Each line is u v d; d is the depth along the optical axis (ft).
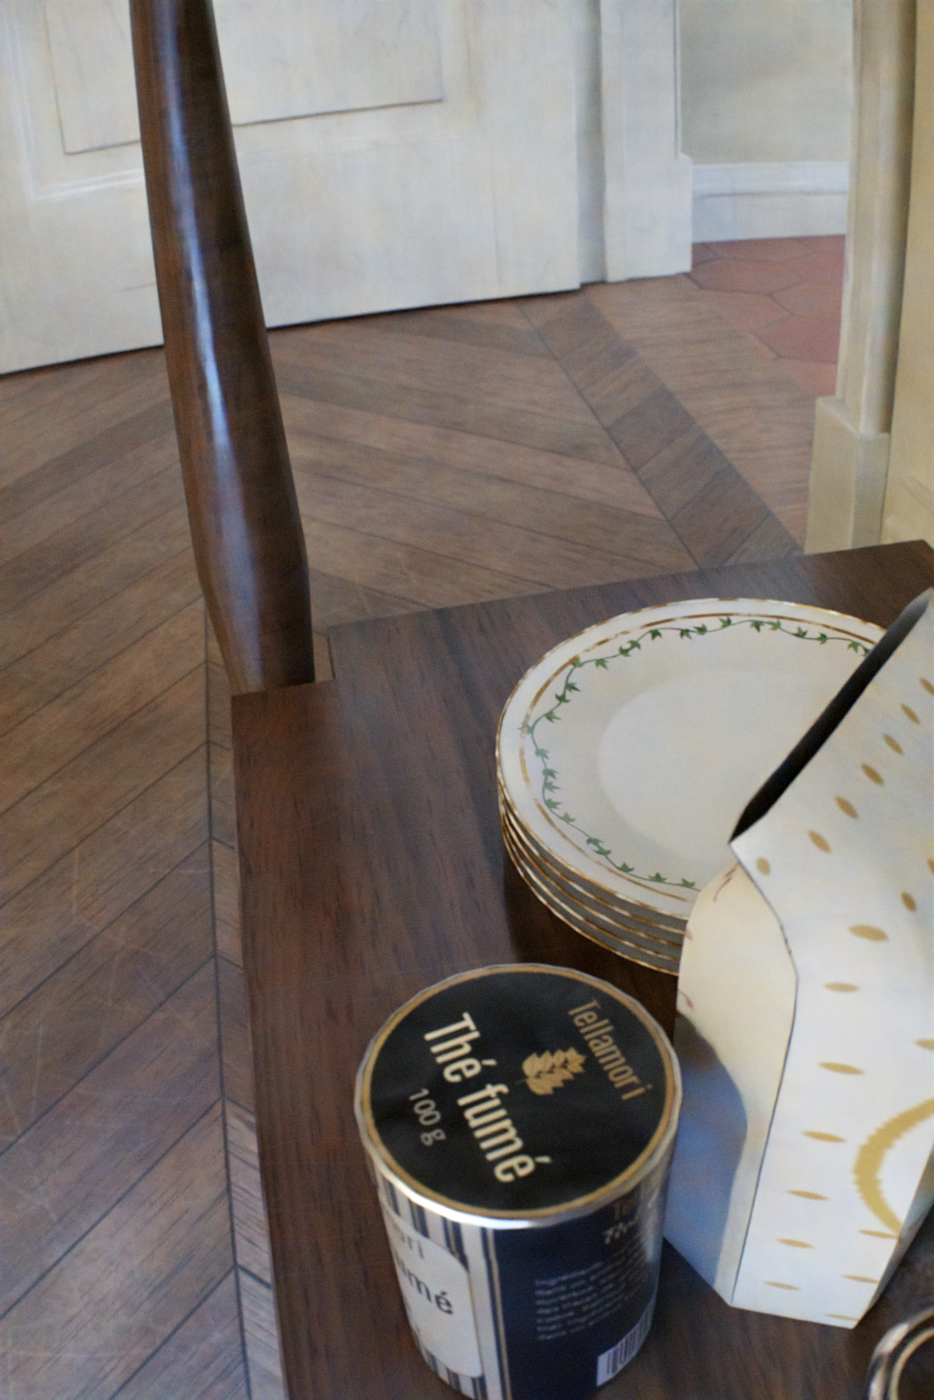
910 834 0.843
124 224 4.877
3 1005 2.291
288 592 1.905
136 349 5.262
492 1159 0.849
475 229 5.207
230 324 1.647
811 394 4.440
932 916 0.822
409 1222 0.860
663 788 1.541
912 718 0.913
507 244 5.272
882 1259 0.969
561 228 5.274
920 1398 0.987
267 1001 1.444
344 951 1.505
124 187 4.787
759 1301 1.070
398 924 1.536
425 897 1.572
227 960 2.376
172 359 1.686
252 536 1.822
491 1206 0.817
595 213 5.413
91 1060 2.181
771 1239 1.000
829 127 5.924
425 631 2.067
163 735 2.973
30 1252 1.845
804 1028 0.844
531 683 1.673
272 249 5.081
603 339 4.973
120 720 3.032
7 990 2.323
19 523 3.958
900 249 2.577
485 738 1.828
